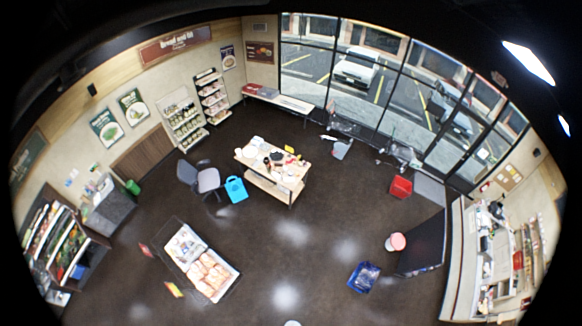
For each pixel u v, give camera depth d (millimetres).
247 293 1991
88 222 1520
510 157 1553
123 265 1806
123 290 1466
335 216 2926
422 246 1807
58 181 1041
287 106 4342
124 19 811
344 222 2842
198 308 1697
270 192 2999
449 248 2203
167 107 3136
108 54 1399
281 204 3079
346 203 3105
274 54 3984
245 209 2978
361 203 3098
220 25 3214
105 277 1459
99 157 1959
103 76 1506
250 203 3066
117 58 1602
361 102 5858
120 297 1339
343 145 3877
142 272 1855
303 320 1727
